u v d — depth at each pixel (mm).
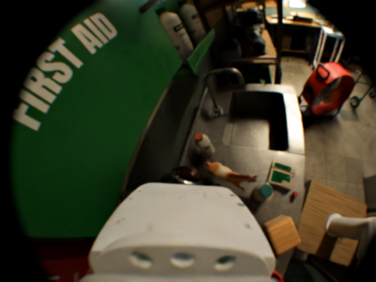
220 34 688
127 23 74
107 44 70
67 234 64
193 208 66
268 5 926
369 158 638
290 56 1618
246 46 707
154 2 67
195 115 544
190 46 265
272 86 567
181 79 398
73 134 71
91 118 83
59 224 58
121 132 117
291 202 368
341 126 932
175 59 167
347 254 239
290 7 776
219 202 79
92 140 89
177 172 205
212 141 591
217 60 664
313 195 449
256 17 660
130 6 63
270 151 466
